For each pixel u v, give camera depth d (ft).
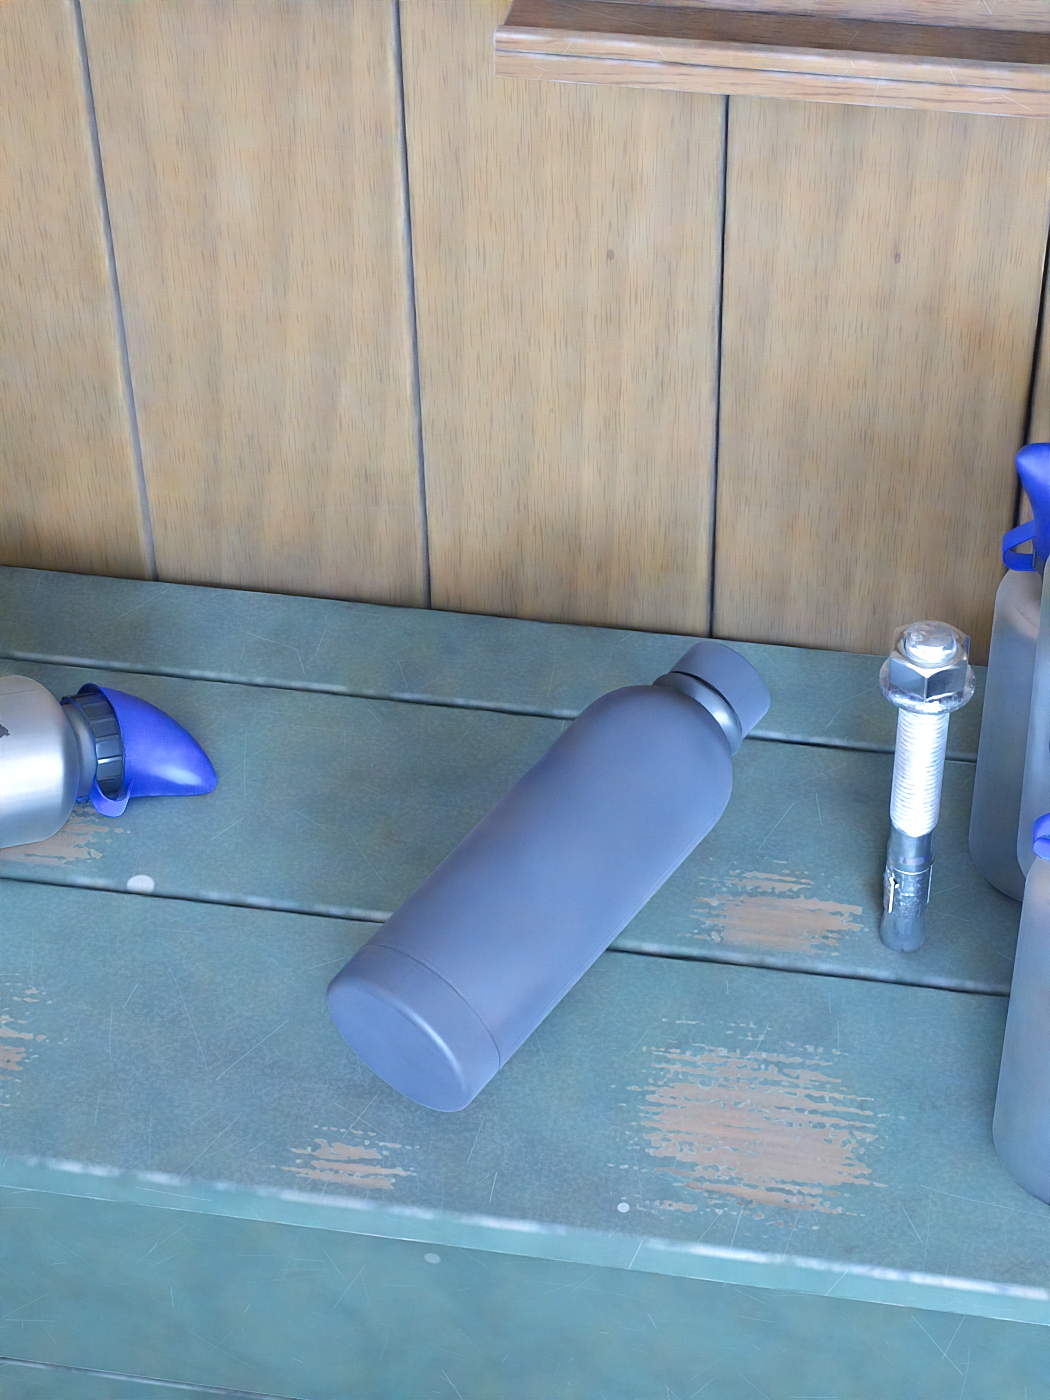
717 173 4.037
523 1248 3.781
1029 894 3.509
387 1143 3.853
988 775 4.056
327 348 4.352
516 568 4.574
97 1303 4.207
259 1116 3.890
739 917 4.136
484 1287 4.020
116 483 4.597
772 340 4.200
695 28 3.776
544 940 3.816
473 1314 4.066
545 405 4.351
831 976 4.057
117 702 4.246
